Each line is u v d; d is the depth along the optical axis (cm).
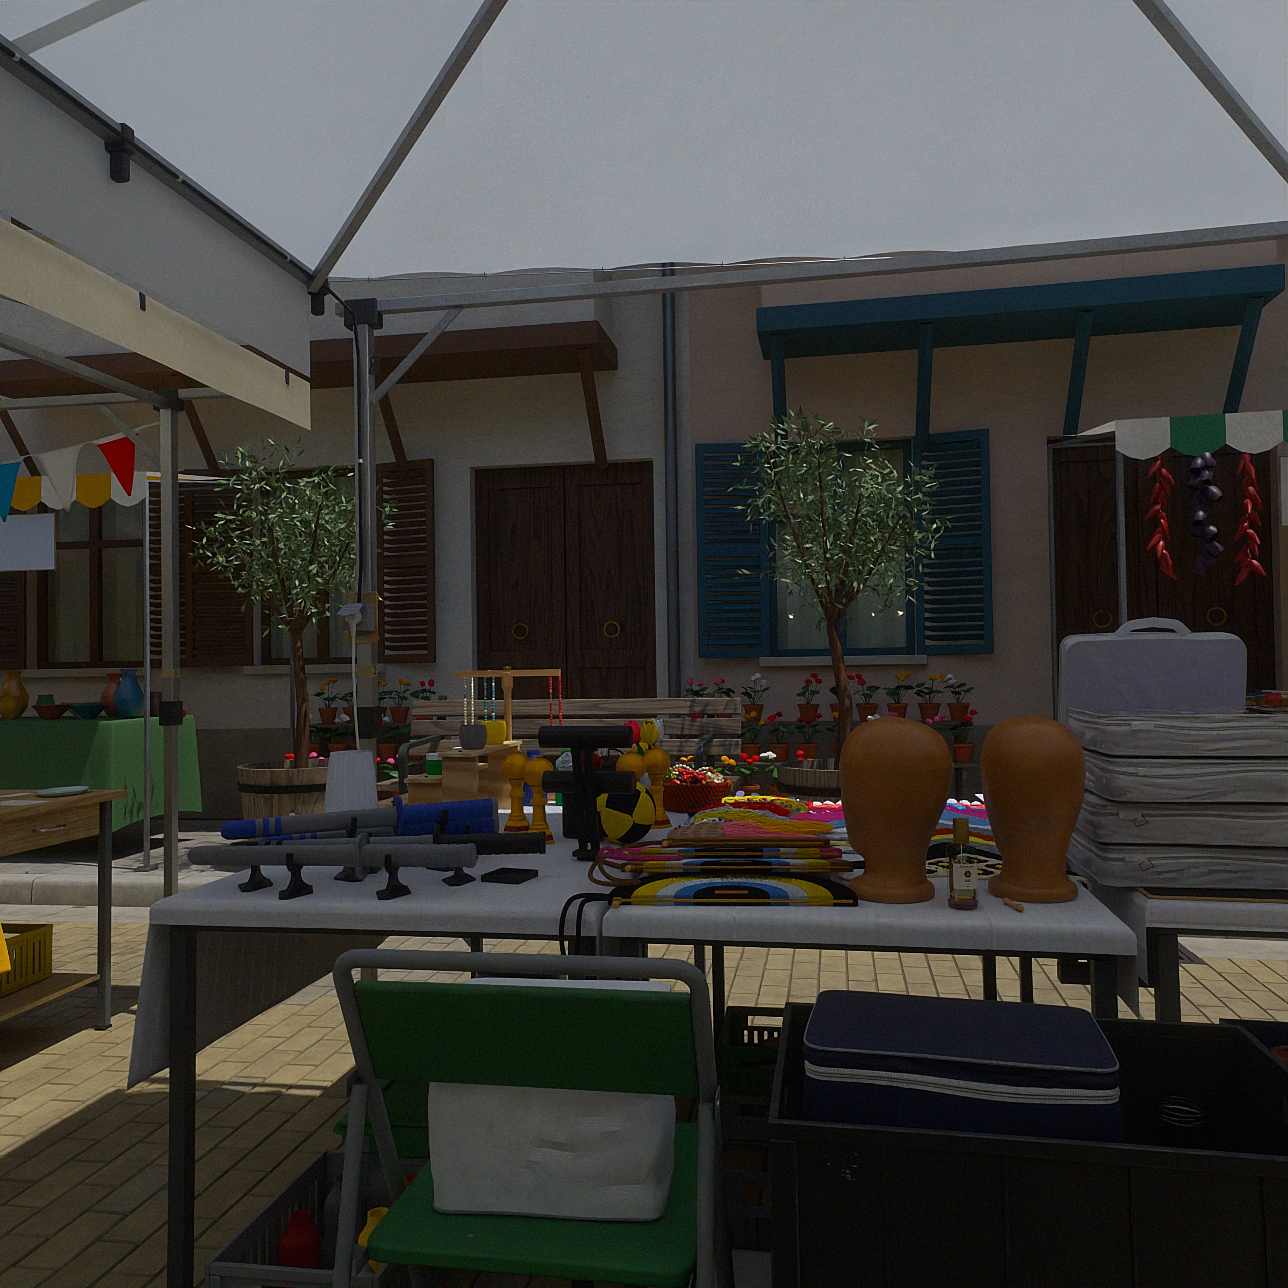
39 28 164.5
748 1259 194.4
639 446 677.3
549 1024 122.9
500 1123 130.8
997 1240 108.6
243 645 719.2
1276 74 201.5
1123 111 211.4
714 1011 279.8
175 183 203.6
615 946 171.0
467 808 201.2
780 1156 112.2
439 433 701.8
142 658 759.7
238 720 723.3
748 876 178.7
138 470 740.7
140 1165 244.3
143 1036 173.8
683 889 169.9
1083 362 596.9
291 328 251.2
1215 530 448.7
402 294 649.6
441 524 700.2
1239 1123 140.1
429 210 241.4
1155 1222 106.0
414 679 701.3
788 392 661.0
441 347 641.3
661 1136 129.5
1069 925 150.7
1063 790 160.6
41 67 169.6
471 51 196.2
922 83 205.0
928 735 164.4
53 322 692.1
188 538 719.5
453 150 226.8
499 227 244.5
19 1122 269.8
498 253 252.3
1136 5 187.8
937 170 225.4
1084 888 174.5
